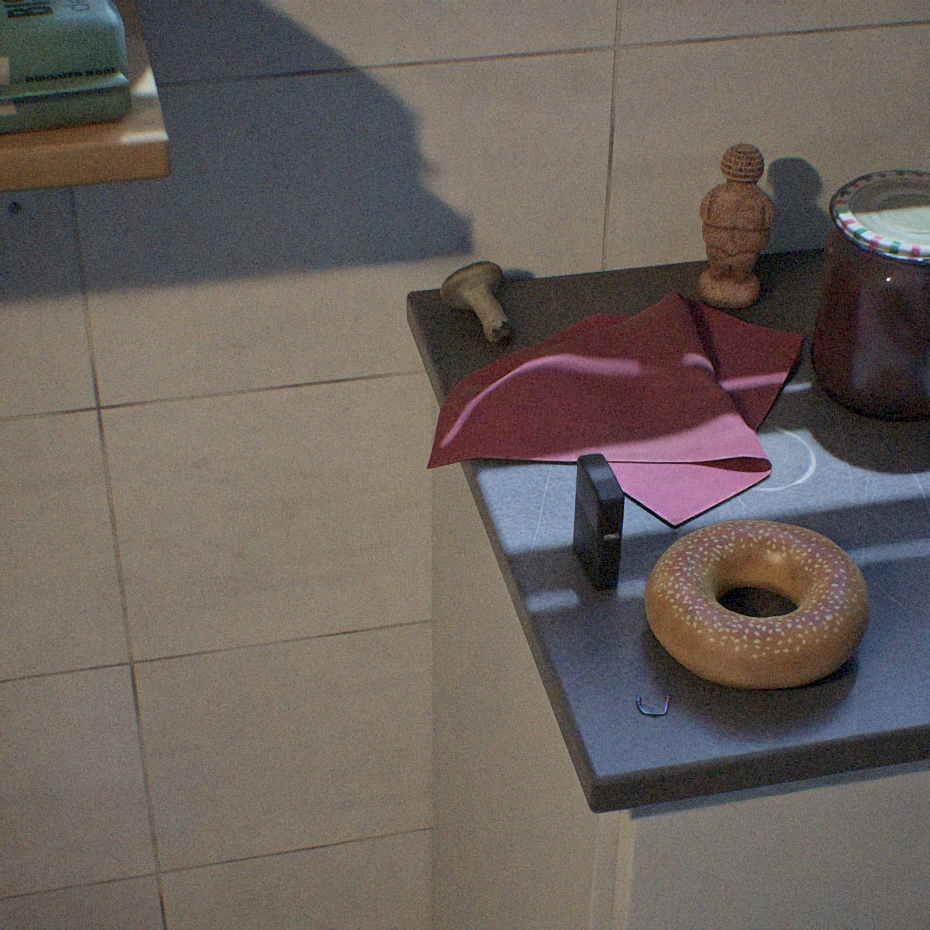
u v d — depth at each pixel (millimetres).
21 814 1361
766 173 1194
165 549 1254
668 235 1203
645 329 1098
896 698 920
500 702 1141
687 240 1209
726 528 959
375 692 1373
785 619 909
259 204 1123
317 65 1080
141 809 1386
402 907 1516
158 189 1102
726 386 1102
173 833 1408
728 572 952
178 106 1075
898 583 984
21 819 1364
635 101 1142
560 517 1016
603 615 959
